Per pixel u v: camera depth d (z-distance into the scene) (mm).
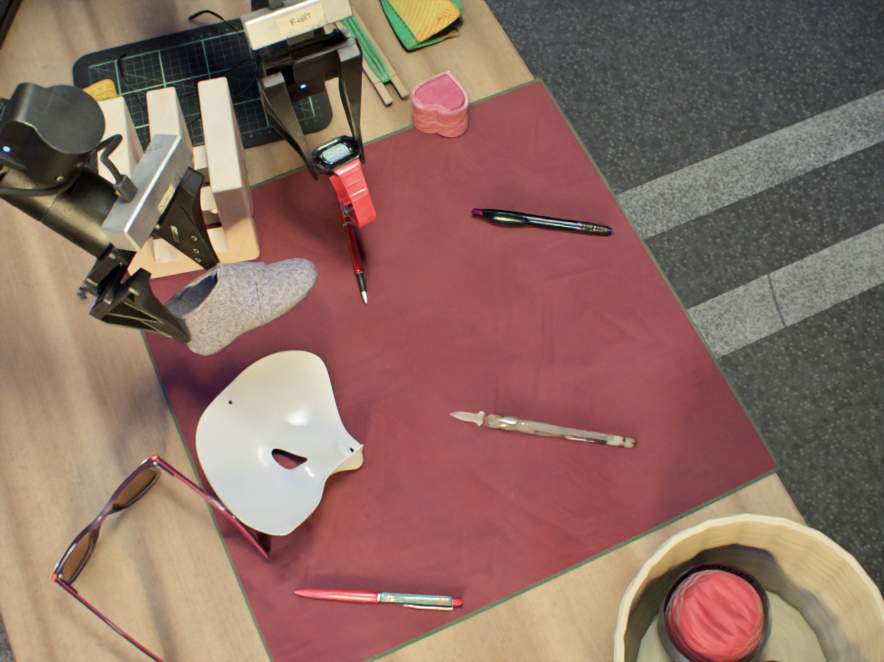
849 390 1968
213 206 1208
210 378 1152
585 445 1121
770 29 2320
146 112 1257
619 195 2140
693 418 1133
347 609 1051
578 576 1065
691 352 1164
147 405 1141
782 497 1097
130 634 1040
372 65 1308
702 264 2077
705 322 2025
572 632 1042
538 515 1090
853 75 2269
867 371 1983
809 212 2126
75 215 920
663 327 1176
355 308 1186
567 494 1099
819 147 2190
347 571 1067
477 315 1183
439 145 1274
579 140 1277
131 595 1056
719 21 2328
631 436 1125
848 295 2048
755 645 982
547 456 1116
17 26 1358
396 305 1188
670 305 1187
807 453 1918
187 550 1076
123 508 1075
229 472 1078
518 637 1040
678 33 2313
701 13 2337
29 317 1184
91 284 971
